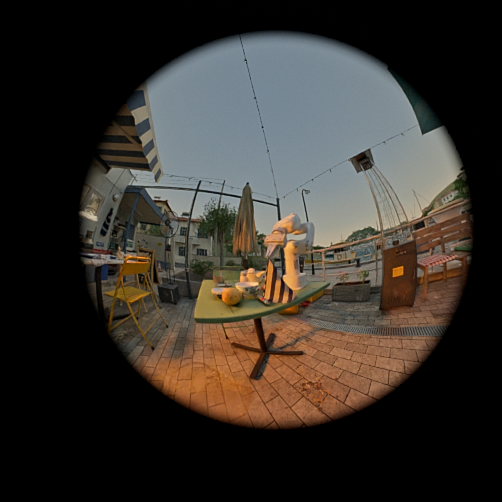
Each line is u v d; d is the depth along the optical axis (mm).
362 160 940
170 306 655
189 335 352
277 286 399
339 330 551
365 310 662
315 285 535
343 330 521
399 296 322
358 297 1005
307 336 628
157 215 2198
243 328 829
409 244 376
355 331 413
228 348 401
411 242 353
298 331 758
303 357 325
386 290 514
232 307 288
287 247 626
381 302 507
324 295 1761
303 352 390
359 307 807
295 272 576
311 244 578
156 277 862
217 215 3825
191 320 630
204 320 161
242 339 598
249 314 252
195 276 2516
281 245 485
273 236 517
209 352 262
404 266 389
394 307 326
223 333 628
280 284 401
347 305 1023
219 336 549
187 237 1647
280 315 1235
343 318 746
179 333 293
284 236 493
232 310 263
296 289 516
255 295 415
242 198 1901
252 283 527
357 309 787
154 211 1754
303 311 1274
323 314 1028
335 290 1398
